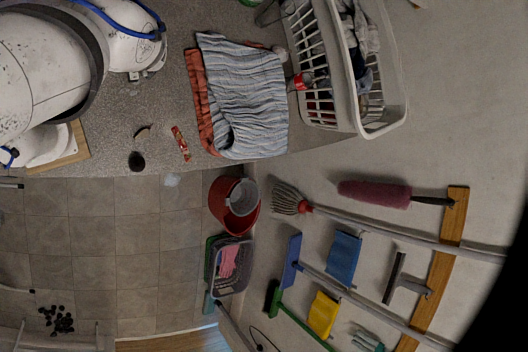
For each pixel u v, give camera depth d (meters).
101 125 0.593
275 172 1.102
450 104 0.201
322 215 0.661
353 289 0.387
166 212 1.378
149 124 0.594
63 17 0.140
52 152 0.493
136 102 0.604
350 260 0.438
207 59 0.572
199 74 0.576
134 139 0.587
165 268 1.301
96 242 1.340
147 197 1.397
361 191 0.483
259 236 1.145
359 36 0.425
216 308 1.215
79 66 0.145
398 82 0.383
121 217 1.373
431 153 0.253
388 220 0.361
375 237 0.392
